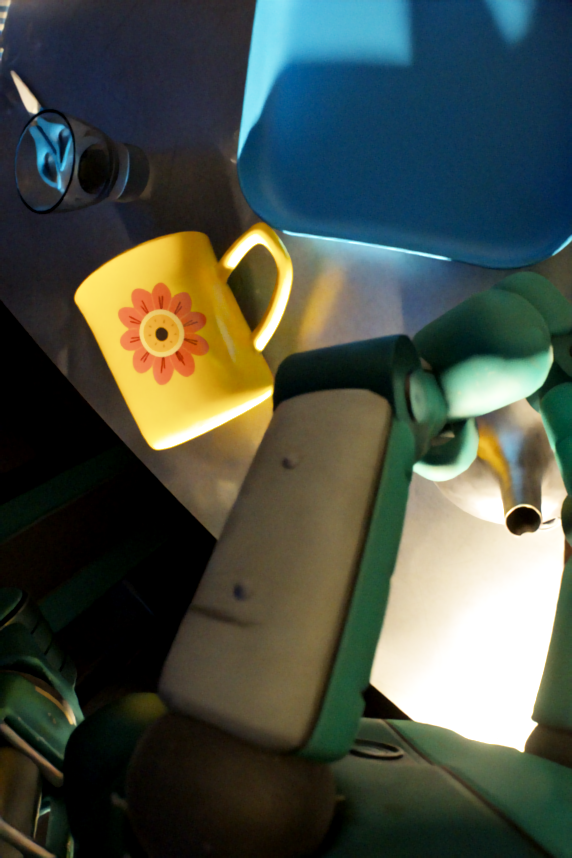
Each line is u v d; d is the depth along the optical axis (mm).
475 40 162
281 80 209
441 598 280
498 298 69
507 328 67
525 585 249
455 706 307
